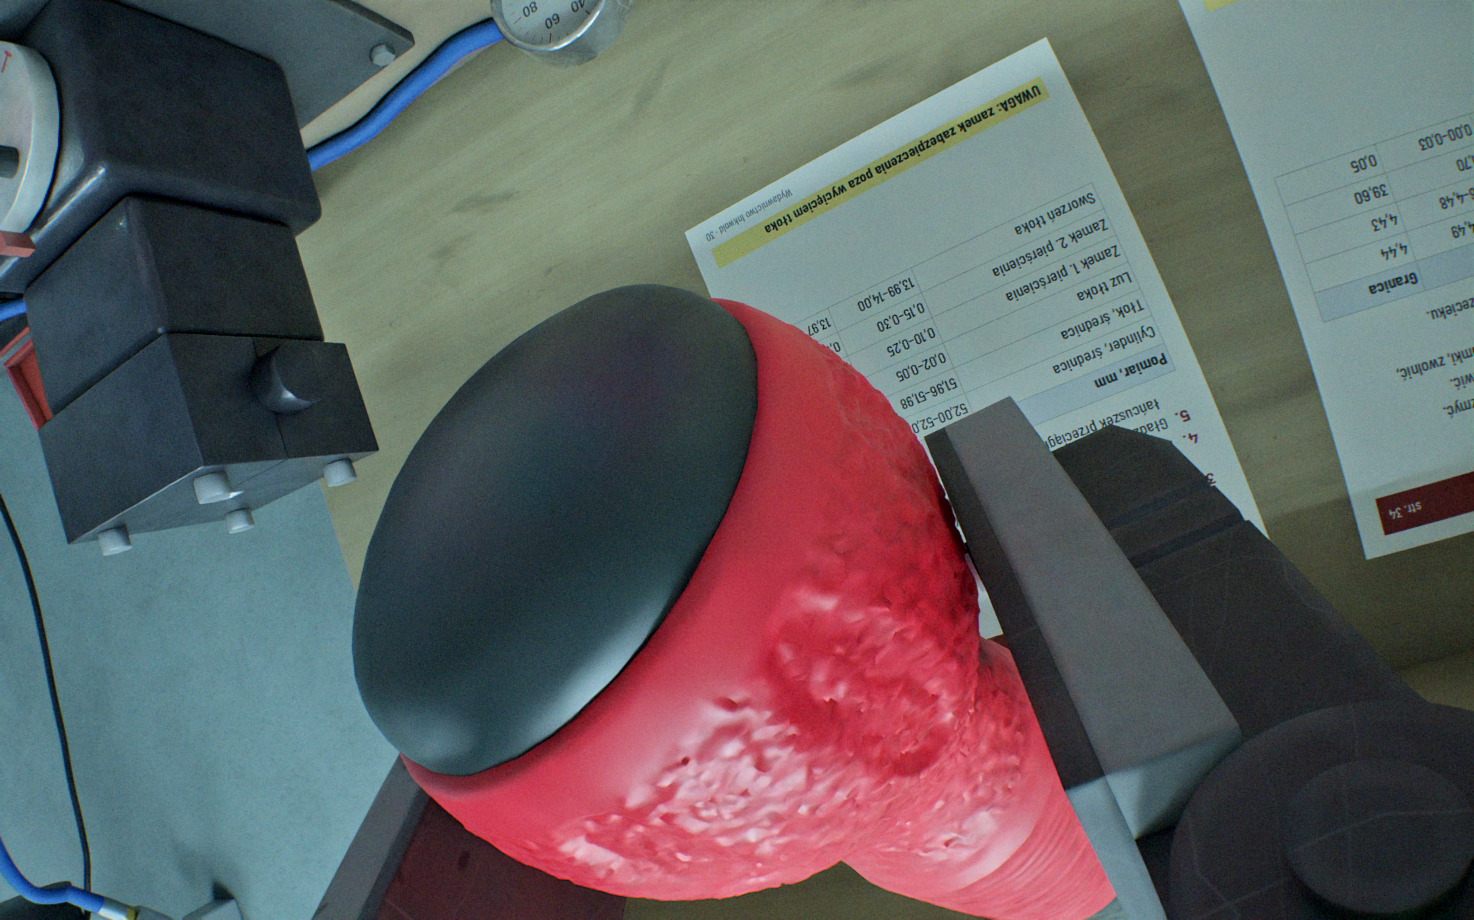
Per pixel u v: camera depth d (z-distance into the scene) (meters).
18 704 0.874
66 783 0.850
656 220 0.474
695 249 0.466
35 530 0.818
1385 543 0.352
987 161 0.403
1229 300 0.369
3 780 0.915
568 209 0.495
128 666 0.773
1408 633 0.351
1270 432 0.368
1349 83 0.337
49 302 0.360
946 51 0.405
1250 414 0.370
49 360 0.363
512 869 0.058
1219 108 0.361
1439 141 0.325
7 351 0.702
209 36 0.391
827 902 0.348
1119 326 0.388
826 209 0.436
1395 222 0.337
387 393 0.562
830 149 0.432
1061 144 0.389
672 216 0.470
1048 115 0.390
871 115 0.423
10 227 0.326
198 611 0.719
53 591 0.815
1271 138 0.353
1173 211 0.374
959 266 0.414
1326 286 0.352
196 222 0.359
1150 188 0.377
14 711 0.881
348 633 0.648
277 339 0.375
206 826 0.752
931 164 0.414
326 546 0.647
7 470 0.831
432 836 0.053
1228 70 0.357
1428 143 0.327
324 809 0.682
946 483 0.053
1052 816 0.065
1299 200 0.352
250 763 0.714
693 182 0.463
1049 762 0.064
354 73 0.467
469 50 0.481
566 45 0.362
